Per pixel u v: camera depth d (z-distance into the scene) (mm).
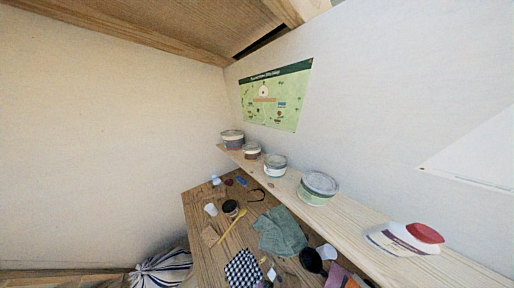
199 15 321
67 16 302
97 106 397
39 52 296
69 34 308
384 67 193
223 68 610
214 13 311
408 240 179
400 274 199
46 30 288
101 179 502
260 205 725
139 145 529
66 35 307
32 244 464
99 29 339
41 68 307
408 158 221
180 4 289
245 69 461
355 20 193
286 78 340
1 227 394
